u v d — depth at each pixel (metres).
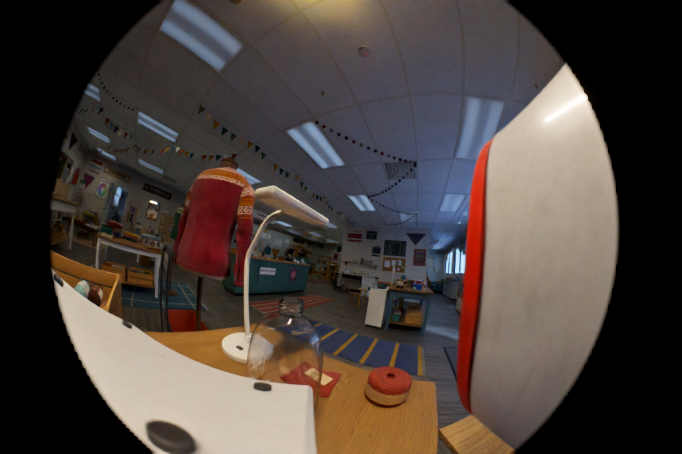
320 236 11.912
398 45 0.763
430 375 1.080
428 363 1.321
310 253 15.233
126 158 2.186
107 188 2.064
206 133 2.082
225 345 0.343
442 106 1.260
